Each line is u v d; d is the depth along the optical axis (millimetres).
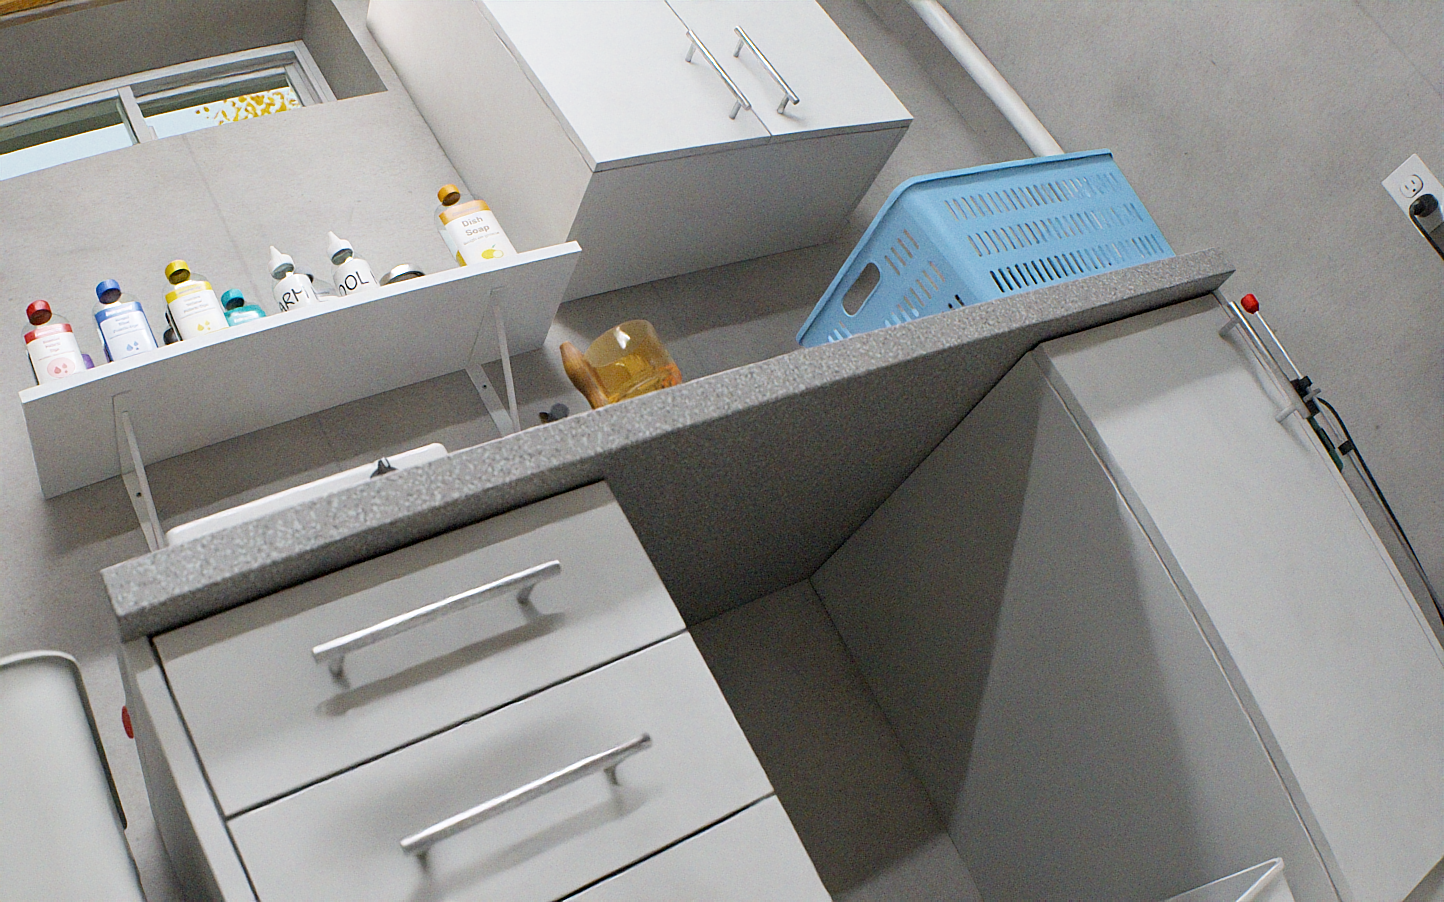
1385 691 1107
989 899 1533
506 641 870
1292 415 1240
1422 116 1423
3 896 688
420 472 860
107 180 1658
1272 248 1733
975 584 1368
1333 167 1574
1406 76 1421
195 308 1398
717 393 956
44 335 1334
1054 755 1337
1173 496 1117
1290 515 1166
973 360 1115
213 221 1671
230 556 800
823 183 1761
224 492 1508
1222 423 1190
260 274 1653
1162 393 1177
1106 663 1216
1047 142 1920
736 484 1127
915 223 1201
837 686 1618
